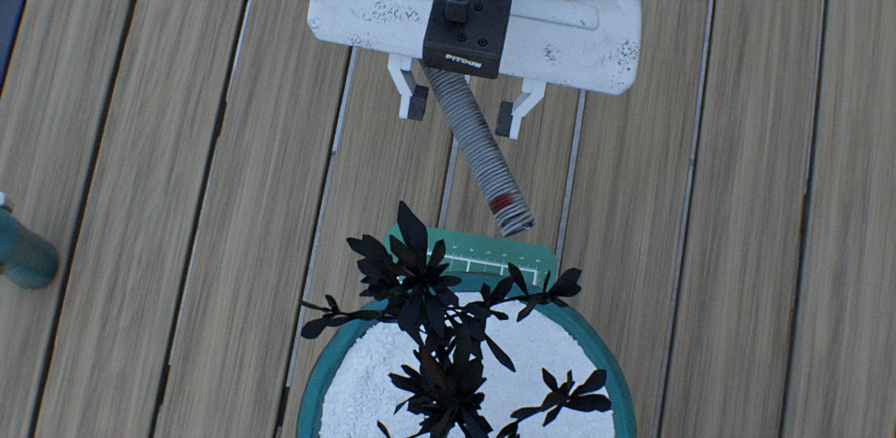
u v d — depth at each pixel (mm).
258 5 1046
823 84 1026
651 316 984
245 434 967
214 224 1004
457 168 1013
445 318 780
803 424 964
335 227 1003
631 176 1010
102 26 1044
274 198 1009
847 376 972
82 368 979
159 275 995
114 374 978
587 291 989
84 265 998
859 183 1007
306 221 1004
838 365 974
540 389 869
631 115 1021
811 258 993
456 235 997
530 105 804
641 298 987
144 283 994
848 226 999
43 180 1015
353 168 1013
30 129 1024
